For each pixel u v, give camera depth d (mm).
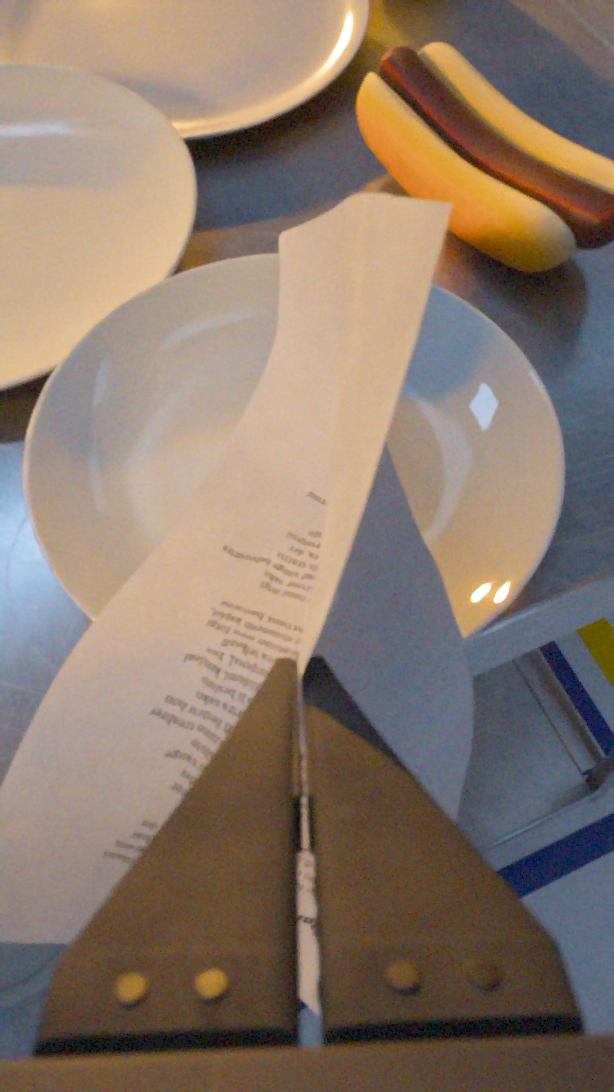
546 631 318
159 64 463
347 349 222
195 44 470
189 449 339
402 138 388
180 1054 103
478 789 922
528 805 912
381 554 250
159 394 352
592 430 350
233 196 427
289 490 325
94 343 349
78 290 386
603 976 1011
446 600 270
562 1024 113
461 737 257
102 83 430
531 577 292
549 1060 100
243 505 323
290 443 334
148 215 400
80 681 267
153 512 323
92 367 346
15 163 427
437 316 361
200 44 470
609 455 344
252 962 120
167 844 142
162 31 476
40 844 260
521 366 341
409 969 117
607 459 343
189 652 275
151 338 359
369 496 256
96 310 374
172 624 282
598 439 348
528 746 943
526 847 1085
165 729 265
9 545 332
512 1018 112
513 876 1069
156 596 291
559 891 1059
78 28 481
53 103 436
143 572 299
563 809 890
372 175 432
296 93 448
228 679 271
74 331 368
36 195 416
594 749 928
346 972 118
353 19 473
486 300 387
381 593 244
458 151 388
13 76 438
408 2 508
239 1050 104
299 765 162
